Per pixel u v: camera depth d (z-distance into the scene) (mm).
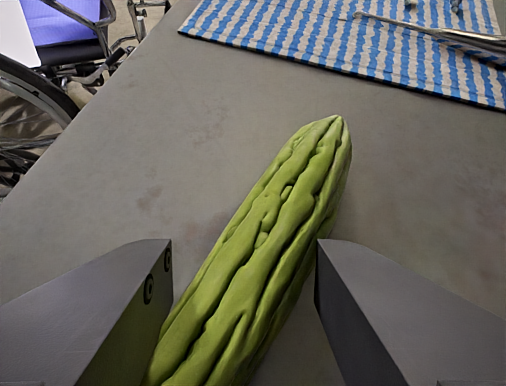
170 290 112
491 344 60
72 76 768
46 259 137
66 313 67
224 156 175
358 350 72
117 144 175
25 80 703
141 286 80
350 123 197
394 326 64
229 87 208
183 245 145
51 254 138
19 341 59
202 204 157
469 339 61
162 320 101
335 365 122
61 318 66
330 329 95
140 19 1154
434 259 150
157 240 111
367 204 164
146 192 159
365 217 160
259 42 233
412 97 215
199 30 238
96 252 140
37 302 72
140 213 152
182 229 149
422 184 174
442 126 201
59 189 156
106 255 98
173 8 257
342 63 225
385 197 167
